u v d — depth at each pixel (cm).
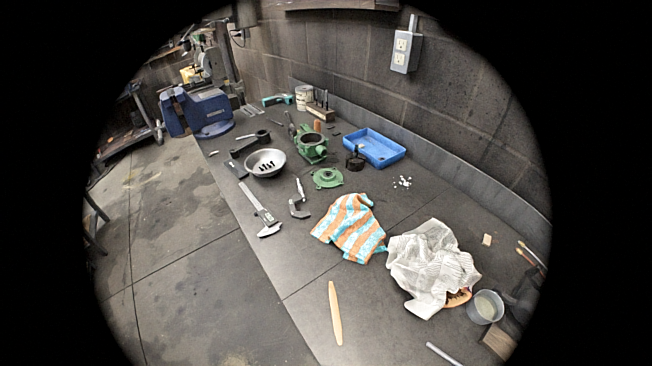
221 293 134.5
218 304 129.7
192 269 146.4
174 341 114.6
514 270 43.0
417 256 44.1
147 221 178.8
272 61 122.6
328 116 88.0
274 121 91.8
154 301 130.8
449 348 34.6
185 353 110.4
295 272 46.0
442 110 55.6
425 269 37.3
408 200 58.5
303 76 104.1
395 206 57.3
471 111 48.8
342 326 38.5
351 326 38.4
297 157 74.2
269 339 116.0
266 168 67.5
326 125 88.9
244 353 111.2
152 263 150.2
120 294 133.2
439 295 36.2
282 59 112.1
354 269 45.9
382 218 54.8
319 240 51.1
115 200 201.7
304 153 69.2
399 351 35.1
